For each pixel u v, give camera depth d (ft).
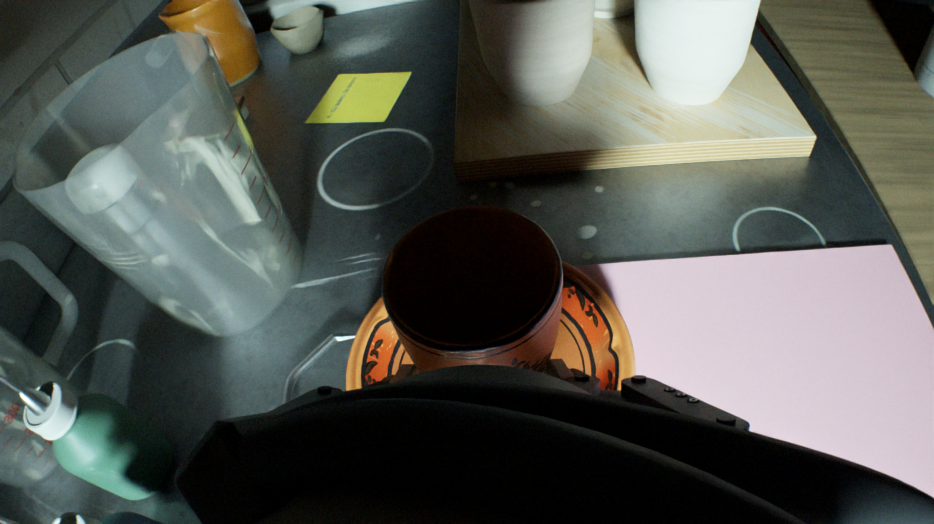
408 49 1.597
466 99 1.262
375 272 1.051
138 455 0.769
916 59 1.491
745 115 1.069
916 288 0.798
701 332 0.831
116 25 1.546
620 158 1.090
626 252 0.973
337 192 1.223
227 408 0.916
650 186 1.064
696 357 0.806
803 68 1.532
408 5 1.821
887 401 0.685
